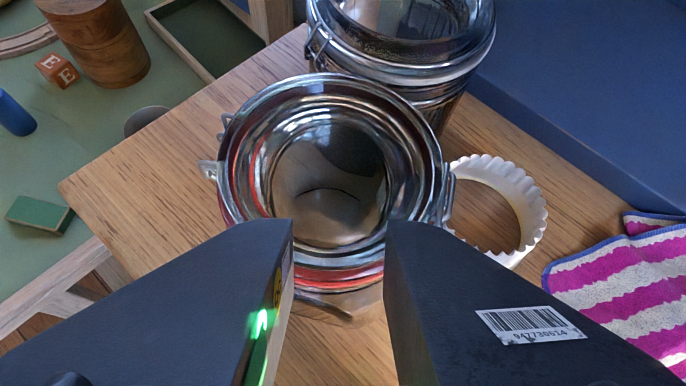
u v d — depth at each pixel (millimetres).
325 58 188
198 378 51
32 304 517
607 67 301
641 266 232
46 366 53
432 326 62
